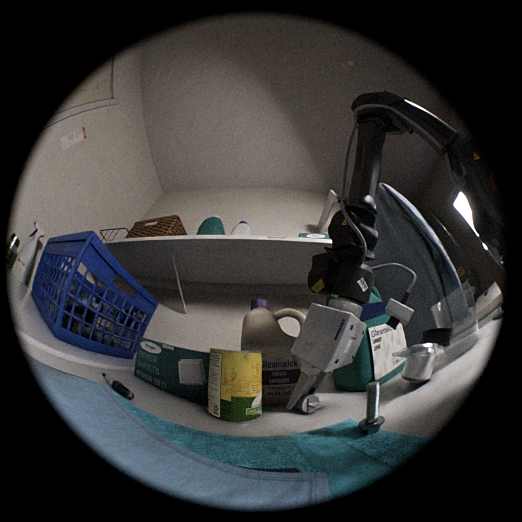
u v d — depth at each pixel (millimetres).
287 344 229
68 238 149
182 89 456
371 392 55
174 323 525
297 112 698
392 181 1007
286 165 1107
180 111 629
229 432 72
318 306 157
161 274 595
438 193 689
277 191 1256
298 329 539
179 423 68
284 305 605
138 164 779
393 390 80
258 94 587
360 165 160
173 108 587
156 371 171
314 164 1070
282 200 1149
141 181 889
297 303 611
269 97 607
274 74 422
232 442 52
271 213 1016
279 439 57
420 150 539
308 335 146
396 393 68
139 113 481
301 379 133
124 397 67
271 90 552
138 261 513
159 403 97
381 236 451
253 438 61
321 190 1284
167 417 71
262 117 758
